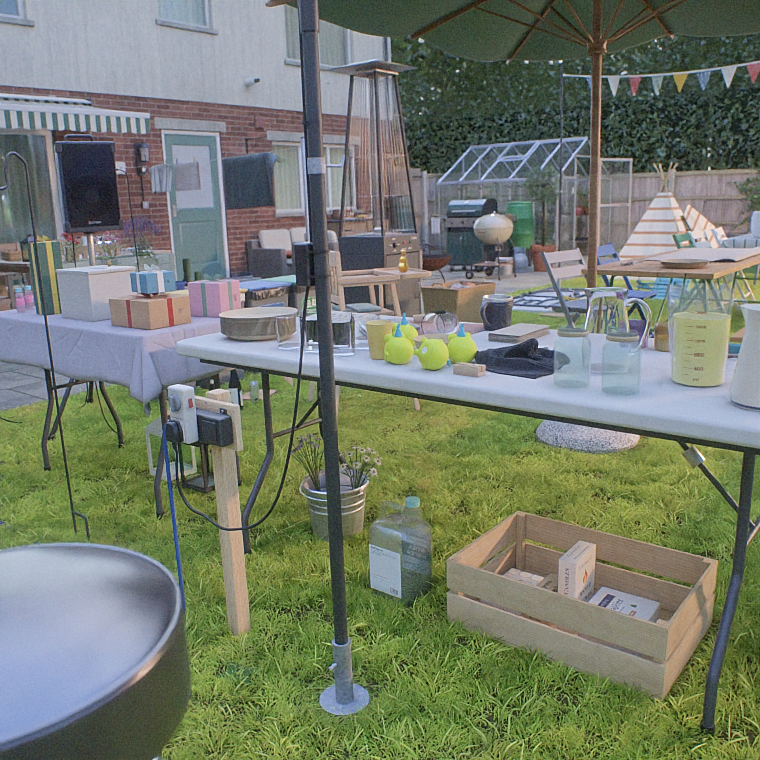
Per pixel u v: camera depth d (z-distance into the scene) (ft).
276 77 36.604
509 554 7.484
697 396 4.916
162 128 31.987
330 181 40.893
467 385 5.468
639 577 6.843
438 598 7.187
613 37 10.261
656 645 5.471
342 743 5.260
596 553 7.079
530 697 5.530
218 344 7.447
